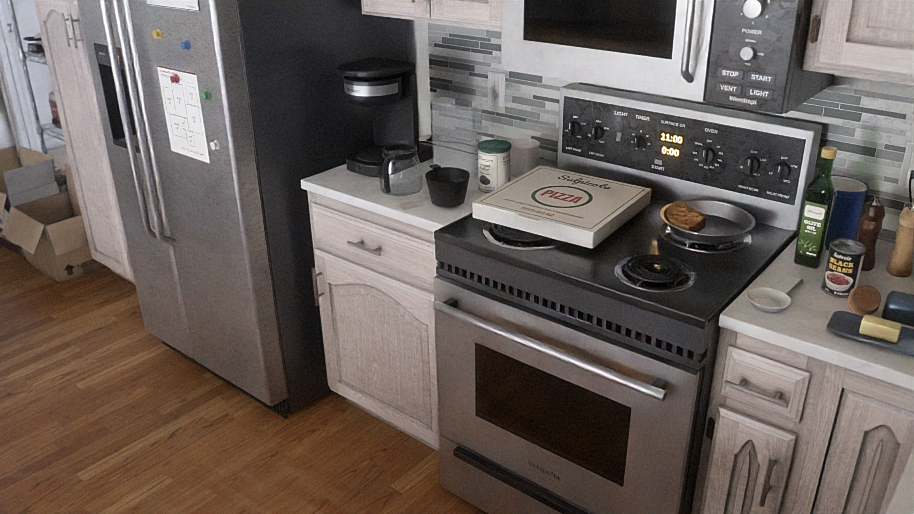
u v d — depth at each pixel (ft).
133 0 7.744
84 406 9.439
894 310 5.240
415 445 8.742
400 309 7.731
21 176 12.930
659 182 7.321
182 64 7.555
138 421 9.168
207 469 8.398
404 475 8.295
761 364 5.369
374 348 8.210
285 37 7.631
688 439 5.728
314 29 7.885
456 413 7.319
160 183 8.738
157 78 7.949
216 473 8.339
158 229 8.664
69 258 12.437
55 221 13.397
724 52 5.527
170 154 8.304
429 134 9.393
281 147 7.960
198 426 9.079
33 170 13.071
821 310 5.433
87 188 11.572
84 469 8.394
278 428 9.039
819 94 6.418
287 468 8.409
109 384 9.864
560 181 7.246
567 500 6.779
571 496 6.696
